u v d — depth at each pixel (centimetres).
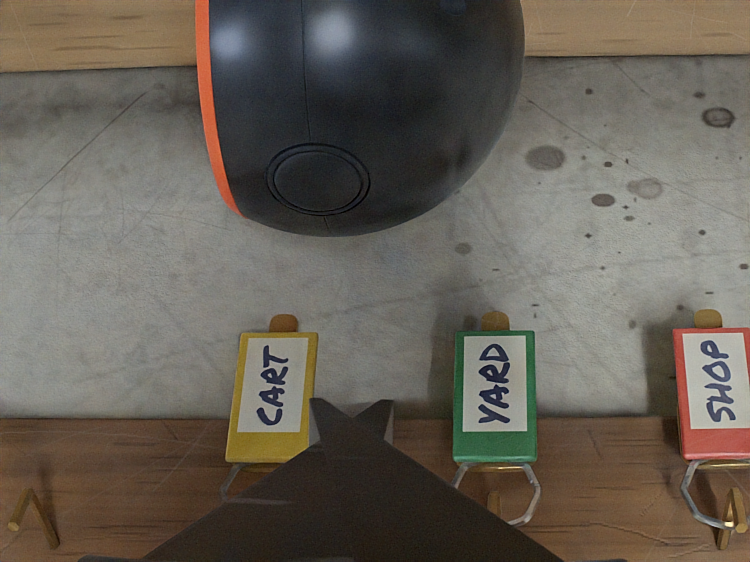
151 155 51.9
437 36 35.7
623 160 50.3
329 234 39.2
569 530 40.2
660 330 45.7
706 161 50.0
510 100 38.6
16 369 46.4
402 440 42.4
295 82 35.2
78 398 45.5
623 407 44.0
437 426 42.6
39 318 47.6
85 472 42.4
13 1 52.1
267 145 36.1
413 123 36.1
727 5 50.9
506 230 48.6
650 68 53.0
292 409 40.9
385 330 46.4
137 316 47.4
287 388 41.4
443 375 45.2
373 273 47.9
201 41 35.8
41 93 54.4
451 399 44.6
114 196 50.8
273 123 35.7
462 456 39.6
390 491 14.8
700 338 41.5
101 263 48.9
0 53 54.0
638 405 44.0
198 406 45.1
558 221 48.7
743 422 39.6
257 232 49.3
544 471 41.4
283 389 41.3
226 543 13.4
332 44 35.0
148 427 43.2
